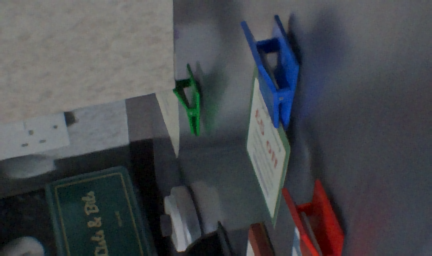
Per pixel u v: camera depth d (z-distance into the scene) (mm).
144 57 621
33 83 611
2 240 1171
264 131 491
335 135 392
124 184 1156
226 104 614
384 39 314
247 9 499
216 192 732
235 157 623
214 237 750
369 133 349
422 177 307
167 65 635
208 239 749
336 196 410
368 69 336
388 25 308
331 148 402
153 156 1254
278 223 536
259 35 485
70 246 1097
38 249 1109
